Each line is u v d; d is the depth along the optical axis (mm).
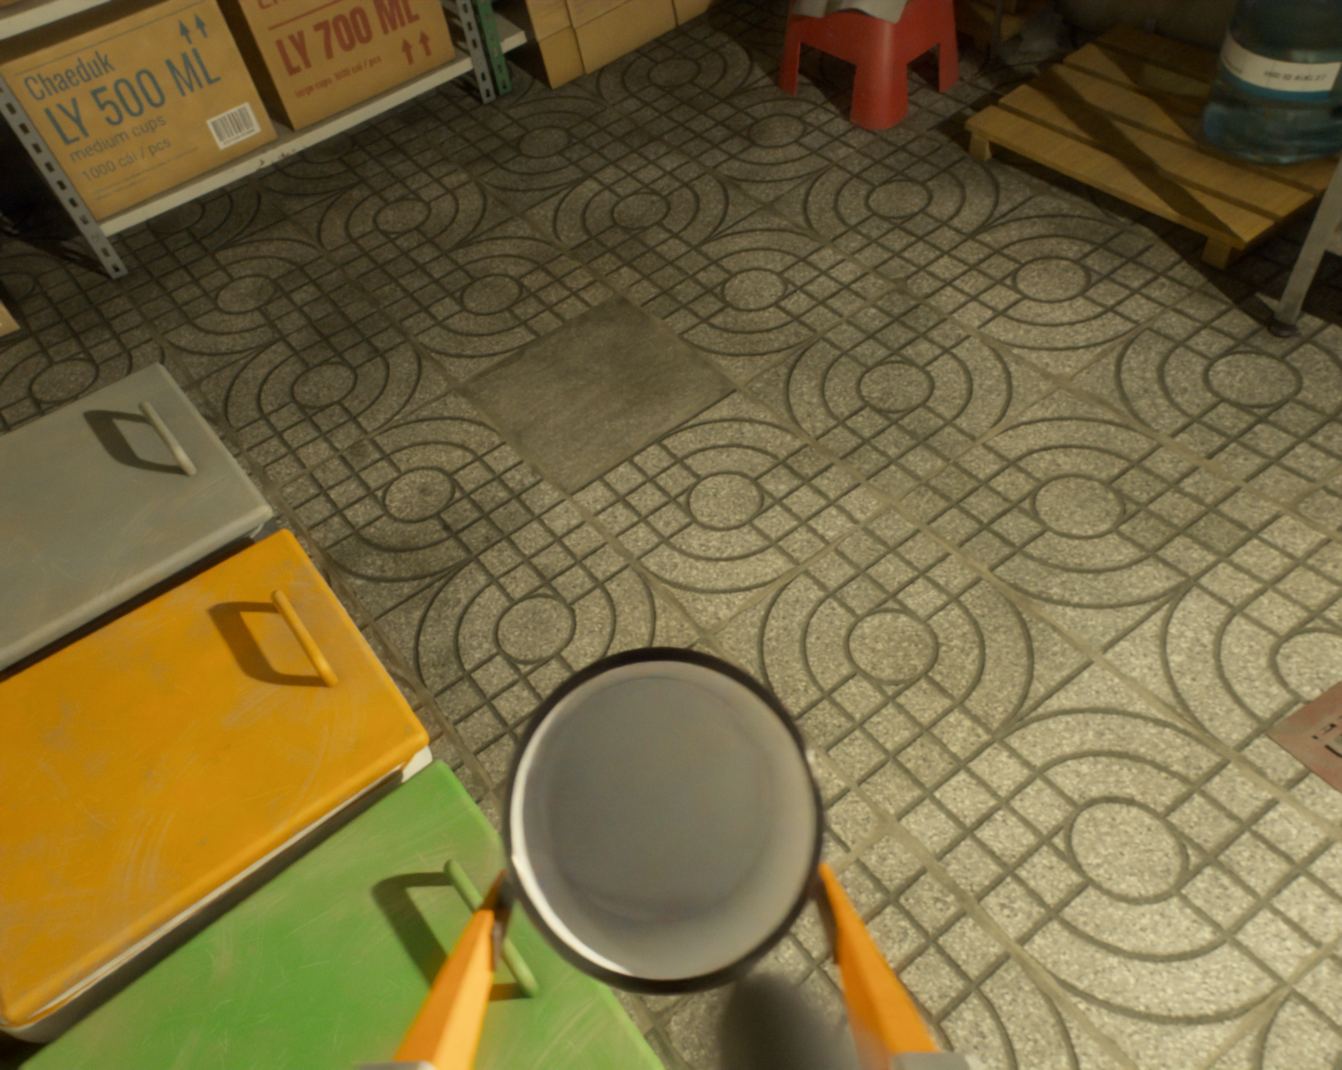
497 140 2739
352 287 2433
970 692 1595
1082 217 2234
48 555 1190
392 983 849
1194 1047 1288
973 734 1553
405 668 1758
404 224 2562
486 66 2795
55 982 894
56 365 2381
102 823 974
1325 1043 1279
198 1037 847
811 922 1419
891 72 2464
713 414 2031
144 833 962
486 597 1828
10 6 2223
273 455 2121
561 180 2592
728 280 2275
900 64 2468
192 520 1195
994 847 1450
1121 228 2196
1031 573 1711
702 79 2785
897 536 1791
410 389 2192
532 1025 815
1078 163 2233
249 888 959
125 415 1321
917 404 1974
